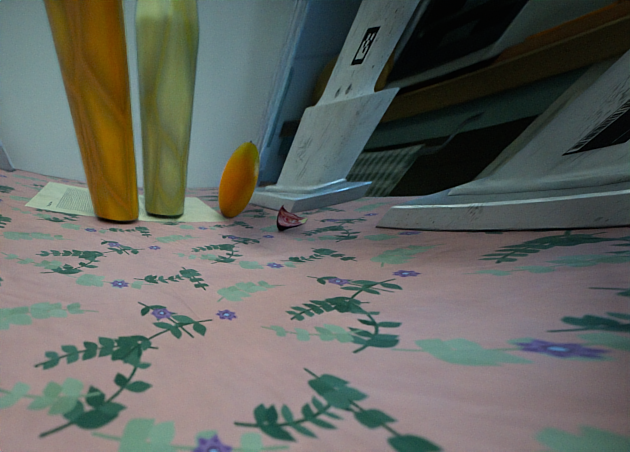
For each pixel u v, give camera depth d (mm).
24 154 540
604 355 133
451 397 114
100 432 91
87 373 116
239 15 546
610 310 160
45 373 114
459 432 100
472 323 159
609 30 735
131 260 250
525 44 826
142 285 204
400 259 249
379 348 143
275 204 463
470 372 126
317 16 1168
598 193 245
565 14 932
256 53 582
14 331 139
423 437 97
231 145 650
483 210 277
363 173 1007
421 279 211
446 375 125
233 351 137
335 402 109
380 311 176
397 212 321
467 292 189
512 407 110
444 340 147
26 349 127
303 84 1265
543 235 251
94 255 252
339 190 452
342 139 426
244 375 121
